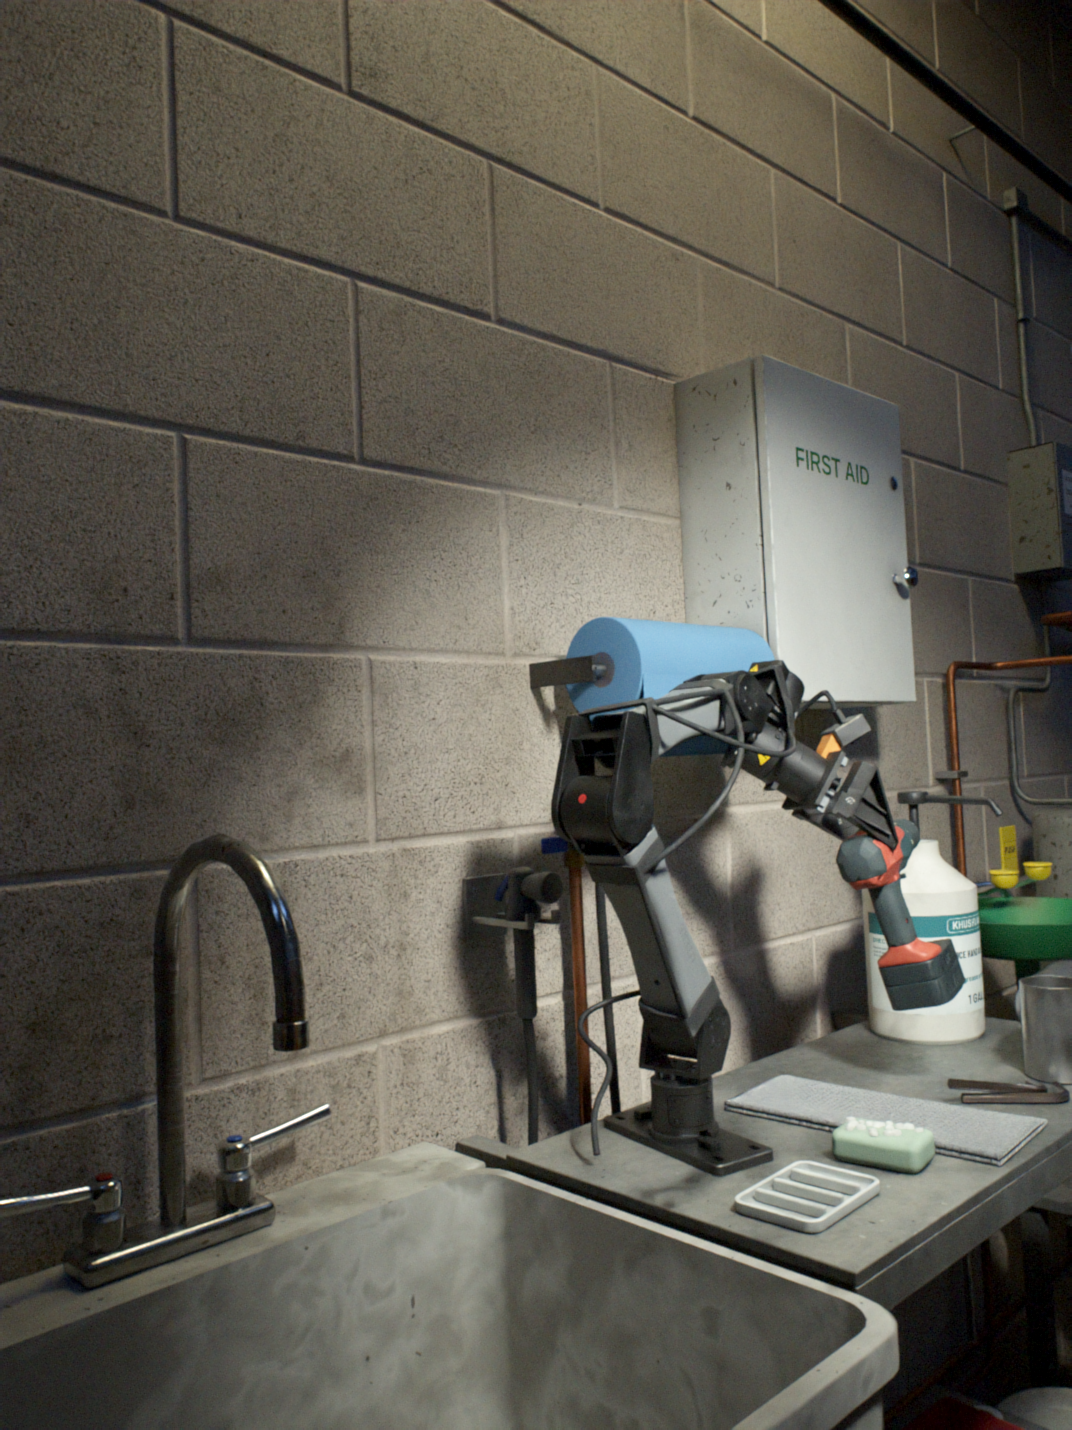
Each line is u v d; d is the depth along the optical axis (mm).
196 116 1078
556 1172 1077
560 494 1395
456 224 1303
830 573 1538
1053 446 2260
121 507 1001
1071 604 2518
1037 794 2325
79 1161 938
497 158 1358
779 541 1457
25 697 933
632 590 1477
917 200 2123
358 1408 970
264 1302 923
